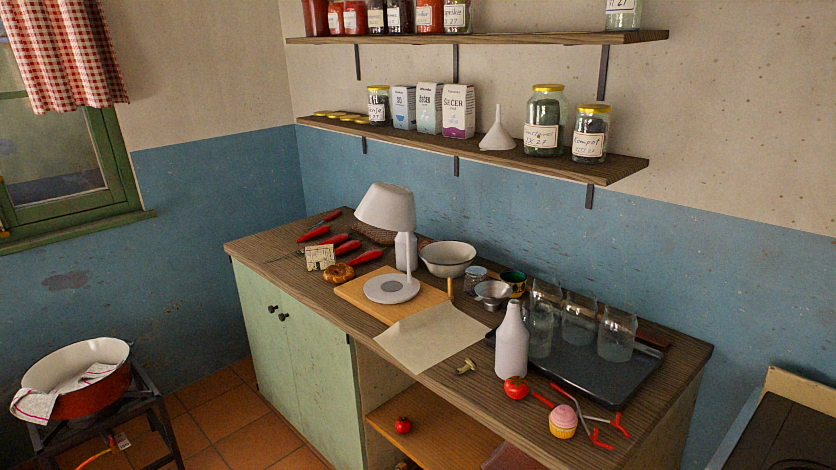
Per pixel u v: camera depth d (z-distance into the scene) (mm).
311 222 2311
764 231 1187
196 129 2299
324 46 2237
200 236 2449
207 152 2362
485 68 1632
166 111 2190
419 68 1850
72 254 2089
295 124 2632
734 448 1068
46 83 1847
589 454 1029
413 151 2015
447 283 1725
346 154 2370
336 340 1640
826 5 987
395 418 1703
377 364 1697
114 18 1968
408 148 2031
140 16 2027
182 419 2389
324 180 2590
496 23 1550
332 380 1761
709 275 1311
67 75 1905
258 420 2366
